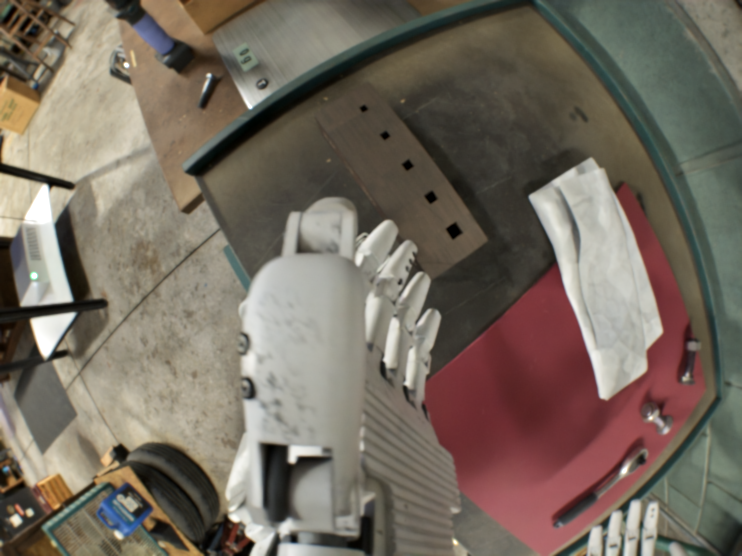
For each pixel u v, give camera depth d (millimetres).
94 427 1300
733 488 186
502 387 241
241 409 1253
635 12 158
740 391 212
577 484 238
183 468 1150
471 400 242
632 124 236
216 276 1248
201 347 1255
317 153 248
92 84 1276
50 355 1102
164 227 1256
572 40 232
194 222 1249
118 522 667
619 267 229
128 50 376
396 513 61
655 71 193
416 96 244
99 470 1310
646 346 233
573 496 239
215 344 1252
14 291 1098
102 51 1273
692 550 117
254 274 251
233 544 1051
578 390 238
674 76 171
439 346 246
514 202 243
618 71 248
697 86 148
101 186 1271
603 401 237
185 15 371
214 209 251
